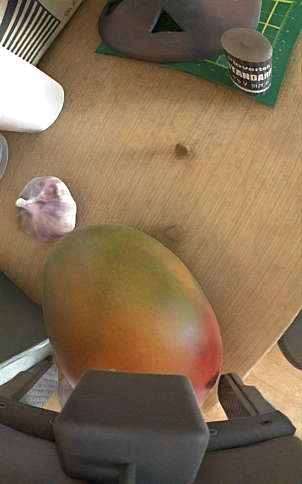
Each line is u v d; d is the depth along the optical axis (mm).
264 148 184
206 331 147
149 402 57
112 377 71
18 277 281
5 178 276
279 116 175
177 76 200
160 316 137
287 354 790
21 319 239
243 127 187
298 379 998
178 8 149
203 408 221
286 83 166
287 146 177
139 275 144
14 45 193
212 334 151
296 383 1002
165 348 134
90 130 233
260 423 71
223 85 186
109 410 52
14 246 278
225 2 144
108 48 213
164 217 217
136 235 165
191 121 201
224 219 201
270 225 189
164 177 214
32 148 258
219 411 1153
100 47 216
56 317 150
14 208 274
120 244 155
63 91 240
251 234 195
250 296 199
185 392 63
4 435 53
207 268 209
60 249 166
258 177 188
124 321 134
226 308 207
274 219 187
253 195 191
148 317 135
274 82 167
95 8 217
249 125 186
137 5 159
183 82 199
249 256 197
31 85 186
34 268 270
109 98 223
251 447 55
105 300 138
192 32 164
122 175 226
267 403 106
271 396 1052
